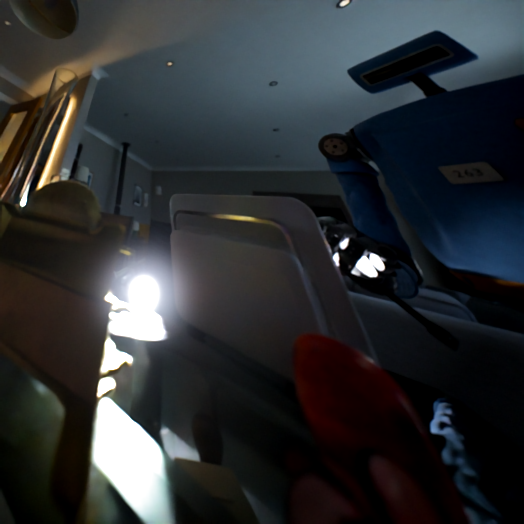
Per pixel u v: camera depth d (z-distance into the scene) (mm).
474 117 424
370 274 293
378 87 598
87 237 167
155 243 690
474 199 398
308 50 1697
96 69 2356
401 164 497
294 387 181
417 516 69
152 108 2953
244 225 287
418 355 821
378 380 112
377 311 926
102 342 126
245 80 2130
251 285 227
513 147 378
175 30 1746
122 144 4525
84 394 114
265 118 2684
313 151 3273
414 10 1313
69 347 131
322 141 686
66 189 196
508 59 1483
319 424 111
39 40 2132
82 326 135
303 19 1483
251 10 1490
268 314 209
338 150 638
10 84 2819
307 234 237
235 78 2130
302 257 230
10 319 155
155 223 737
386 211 529
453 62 491
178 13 1606
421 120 500
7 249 188
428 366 799
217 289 250
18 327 149
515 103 389
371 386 110
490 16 1272
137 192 4886
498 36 1362
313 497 69
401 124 534
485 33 1360
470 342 777
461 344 785
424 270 2587
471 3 1231
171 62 2079
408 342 847
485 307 1046
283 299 205
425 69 523
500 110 401
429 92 528
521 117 381
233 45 1779
